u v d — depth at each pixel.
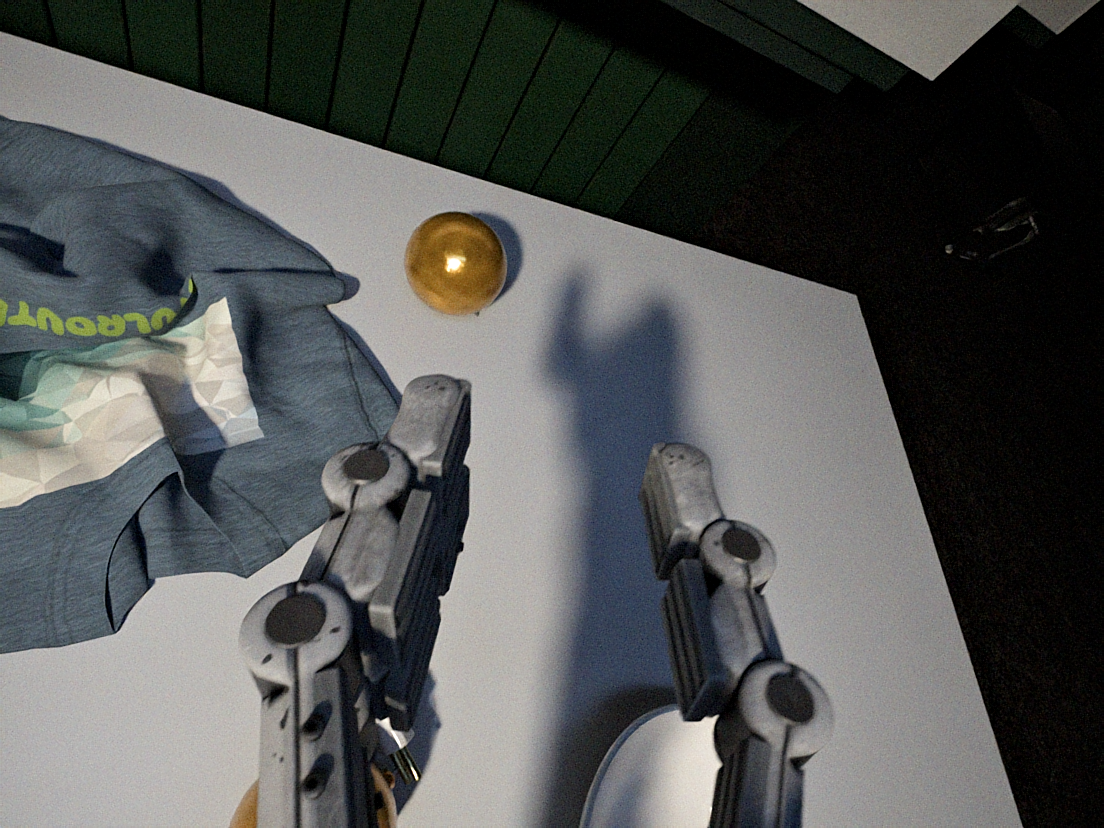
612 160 0.923
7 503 0.286
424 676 0.122
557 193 0.979
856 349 0.668
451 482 0.121
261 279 0.358
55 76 0.383
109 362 0.322
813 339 0.639
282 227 0.413
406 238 0.456
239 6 0.701
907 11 0.463
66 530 0.287
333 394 0.373
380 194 0.461
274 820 0.072
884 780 0.459
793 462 0.551
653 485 0.138
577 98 0.826
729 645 0.105
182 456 0.325
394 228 0.455
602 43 0.758
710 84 0.815
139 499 0.301
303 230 0.420
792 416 0.576
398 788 0.317
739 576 0.116
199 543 0.318
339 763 0.074
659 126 0.872
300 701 0.078
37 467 0.293
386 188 0.466
